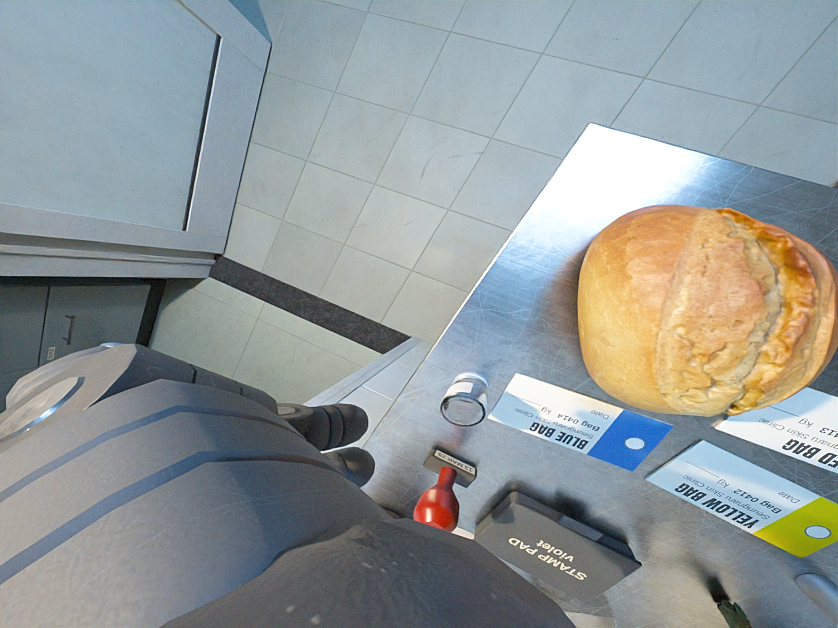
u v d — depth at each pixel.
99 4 0.667
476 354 0.220
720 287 0.110
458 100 0.908
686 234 0.120
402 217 1.028
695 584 0.215
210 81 0.915
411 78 0.928
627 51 0.782
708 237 0.117
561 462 0.221
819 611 0.197
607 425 0.205
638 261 0.125
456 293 1.037
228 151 1.060
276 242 1.178
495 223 0.955
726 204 0.165
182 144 0.937
